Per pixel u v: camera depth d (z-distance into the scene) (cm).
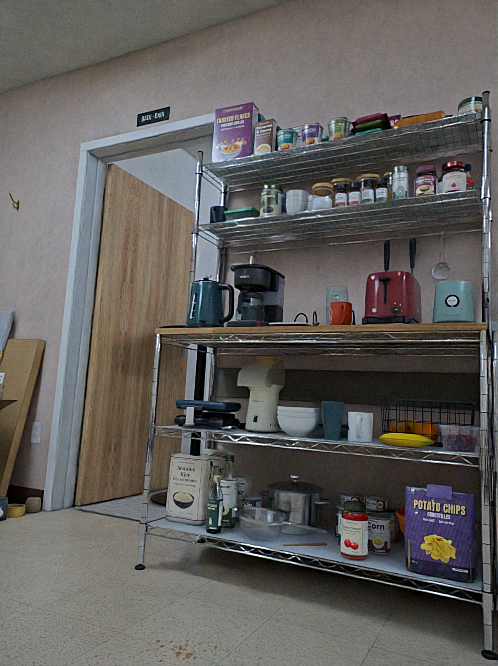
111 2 260.2
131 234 324.6
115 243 311.9
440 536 148.5
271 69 251.1
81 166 298.9
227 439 232.4
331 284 220.9
